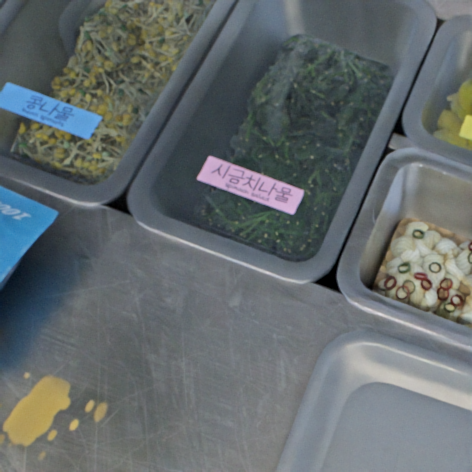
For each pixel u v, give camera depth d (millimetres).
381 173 386
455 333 358
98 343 339
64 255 352
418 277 392
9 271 331
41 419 323
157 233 362
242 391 339
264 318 353
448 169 392
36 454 318
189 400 334
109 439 324
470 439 340
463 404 345
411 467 332
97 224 360
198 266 358
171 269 356
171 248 360
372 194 381
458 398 344
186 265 358
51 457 319
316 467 326
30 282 345
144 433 327
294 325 353
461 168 393
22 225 319
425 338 359
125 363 337
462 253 416
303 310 356
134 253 357
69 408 327
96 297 347
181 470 323
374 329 357
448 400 345
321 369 324
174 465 323
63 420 325
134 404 331
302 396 341
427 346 357
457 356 357
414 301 399
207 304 352
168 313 348
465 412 345
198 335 346
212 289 355
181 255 359
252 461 328
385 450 334
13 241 316
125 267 354
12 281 345
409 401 343
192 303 351
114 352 338
